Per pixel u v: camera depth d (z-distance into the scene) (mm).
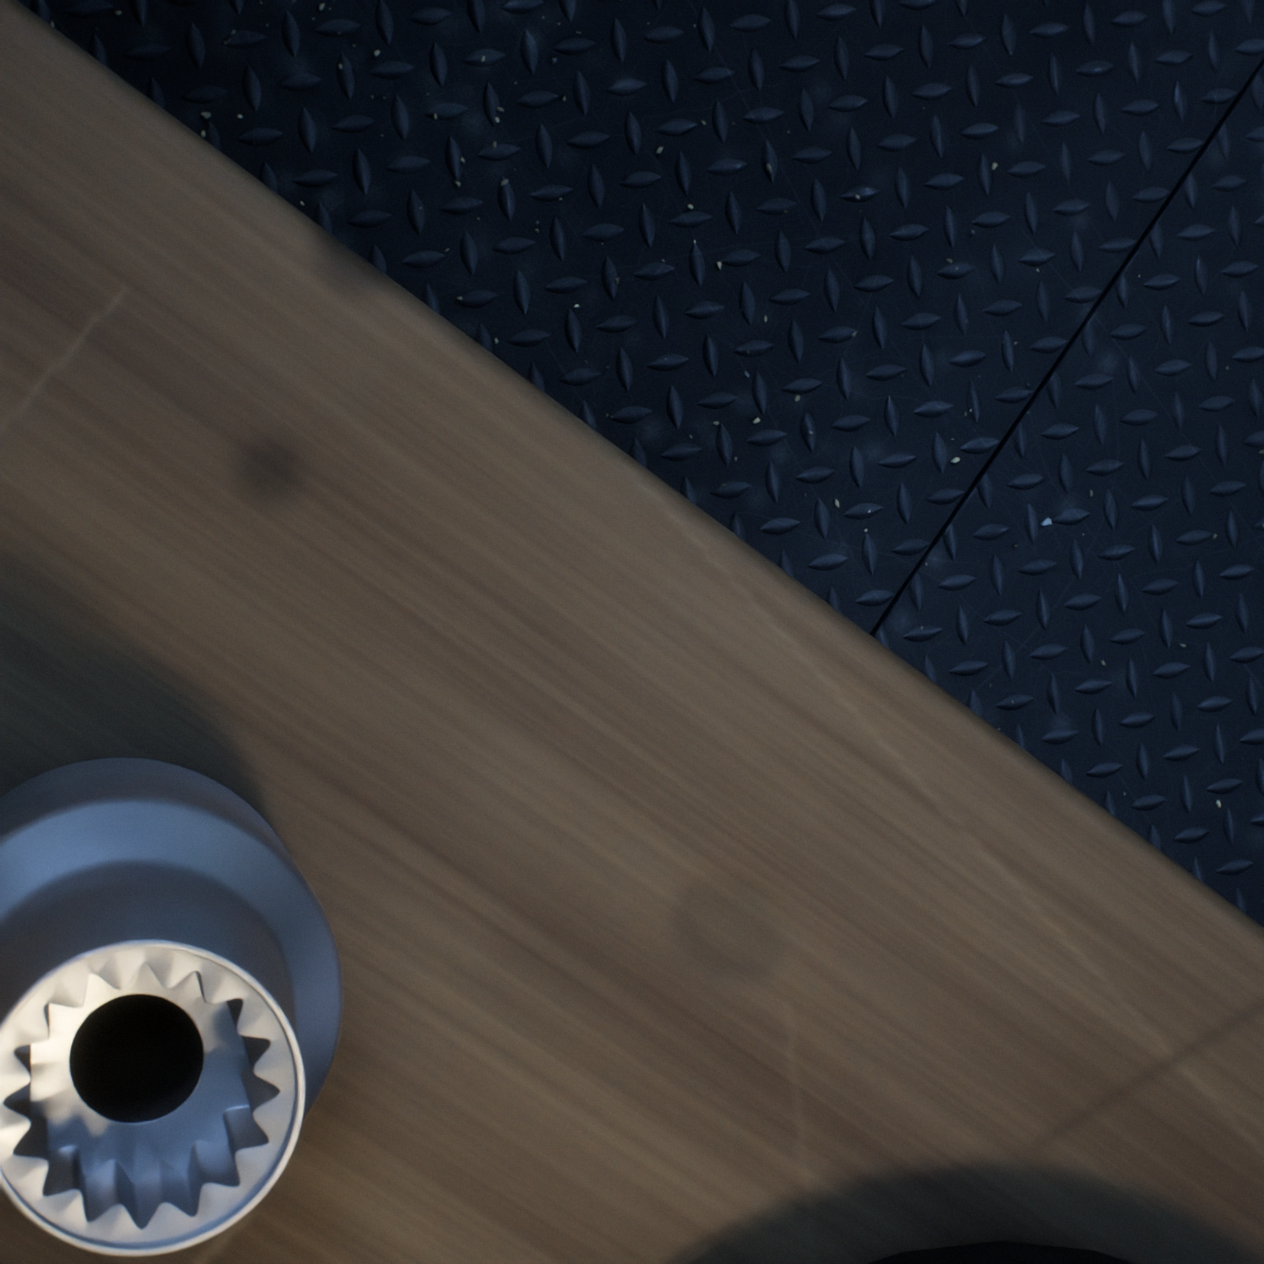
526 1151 200
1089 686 1189
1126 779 1199
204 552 189
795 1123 206
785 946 204
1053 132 1158
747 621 200
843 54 1129
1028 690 1181
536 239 1101
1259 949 215
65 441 186
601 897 200
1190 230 1180
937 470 1159
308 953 171
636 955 201
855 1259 208
